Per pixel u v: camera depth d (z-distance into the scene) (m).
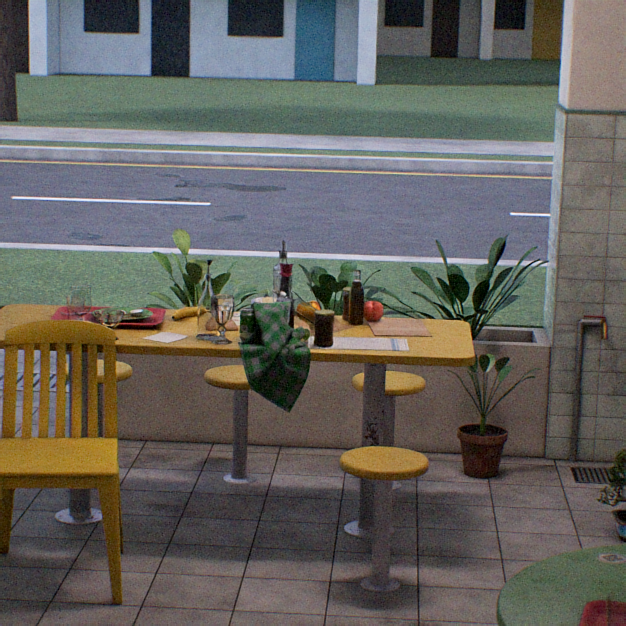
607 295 6.719
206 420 6.979
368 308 5.935
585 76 6.547
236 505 6.162
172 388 6.960
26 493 6.250
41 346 5.475
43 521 5.926
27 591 5.237
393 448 5.389
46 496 6.218
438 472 6.654
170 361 6.936
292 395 5.491
